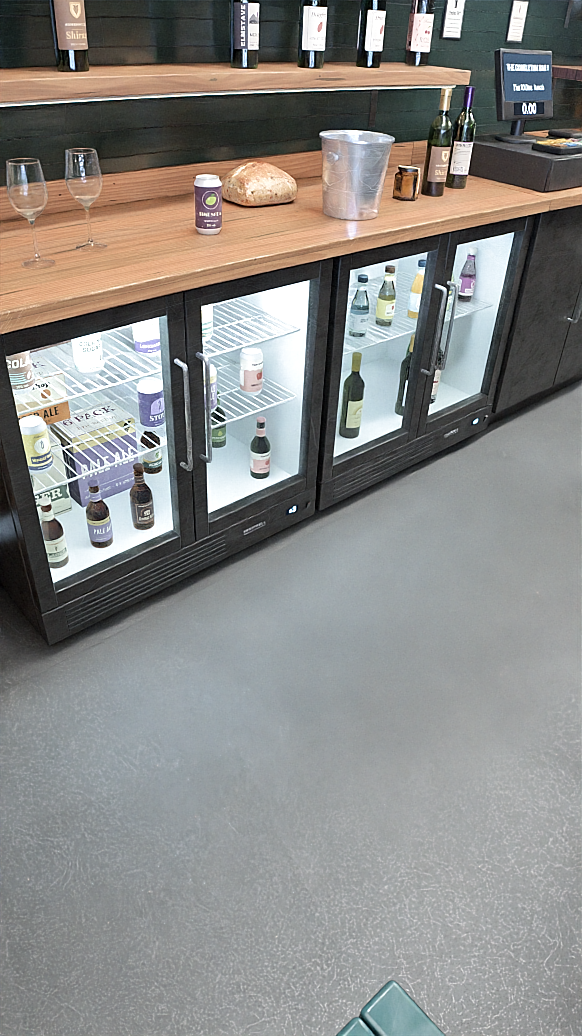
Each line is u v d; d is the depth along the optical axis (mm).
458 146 2217
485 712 1725
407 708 1726
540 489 2540
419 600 2040
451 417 2562
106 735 1624
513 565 2187
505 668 1844
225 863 1394
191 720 1669
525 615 2008
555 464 2685
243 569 2116
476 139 2519
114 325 1457
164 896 1335
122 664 1798
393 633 1930
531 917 1329
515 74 2376
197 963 1241
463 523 2352
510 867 1409
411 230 1879
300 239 1711
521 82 2406
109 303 1388
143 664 1801
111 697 1712
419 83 2063
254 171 1921
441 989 1222
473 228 2110
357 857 1416
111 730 1635
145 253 1567
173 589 2032
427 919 1321
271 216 1882
